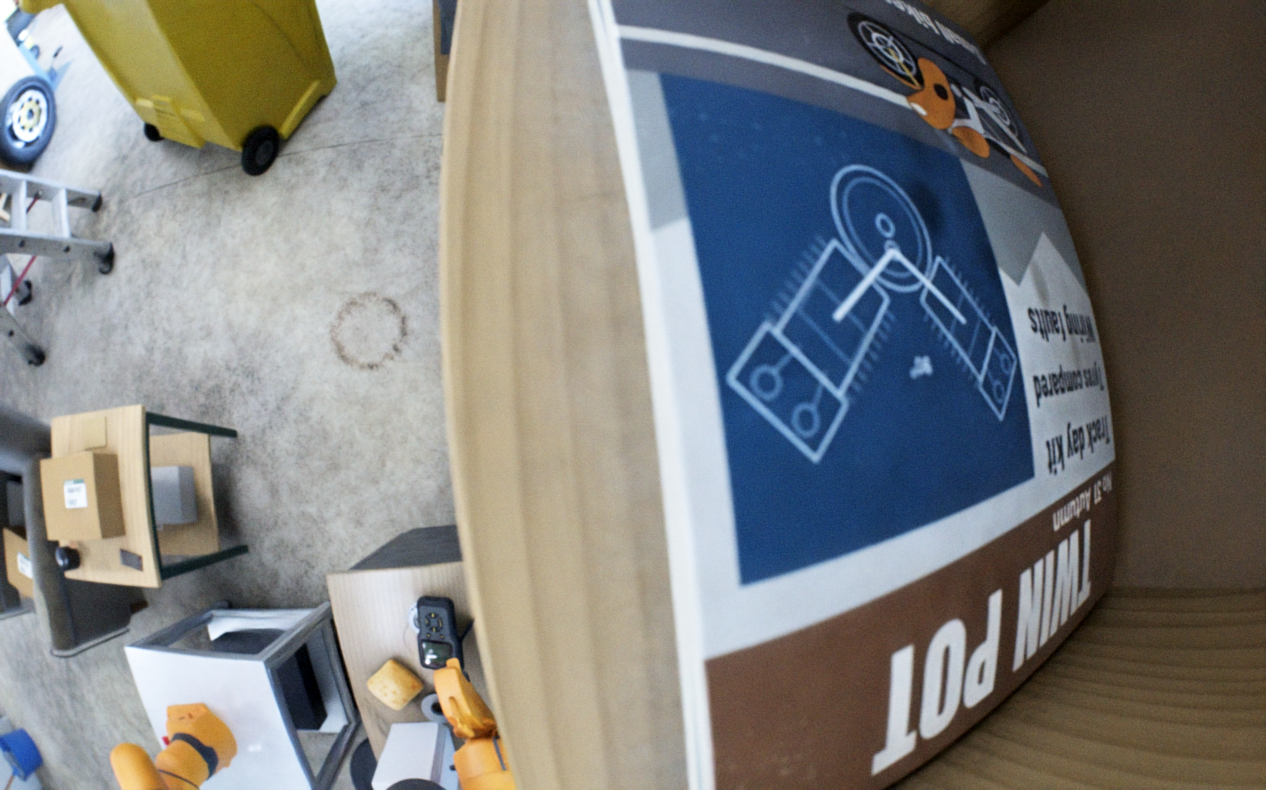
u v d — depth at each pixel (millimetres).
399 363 1451
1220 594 74
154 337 1177
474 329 92
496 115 100
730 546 75
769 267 85
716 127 87
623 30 86
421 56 1616
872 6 123
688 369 77
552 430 94
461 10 103
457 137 97
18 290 791
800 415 82
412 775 504
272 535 1246
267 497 1260
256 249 1343
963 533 91
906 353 92
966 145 120
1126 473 148
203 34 688
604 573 92
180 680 627
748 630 74
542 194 101
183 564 821
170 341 1200
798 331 85
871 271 93
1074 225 165
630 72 84
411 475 1413
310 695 1010
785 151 92
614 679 89
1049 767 69
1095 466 120
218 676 669
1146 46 77
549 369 95
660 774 88
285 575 1237
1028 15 139
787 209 89
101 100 1058
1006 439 101
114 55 594
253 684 696
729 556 75
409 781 385
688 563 74
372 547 1342
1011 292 112
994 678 91
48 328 955
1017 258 117
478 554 86
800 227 89
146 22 496
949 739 84
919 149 109
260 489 1256
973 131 124
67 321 1007
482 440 90
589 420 96
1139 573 132
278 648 808
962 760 94
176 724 544
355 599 683
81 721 694
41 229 926
